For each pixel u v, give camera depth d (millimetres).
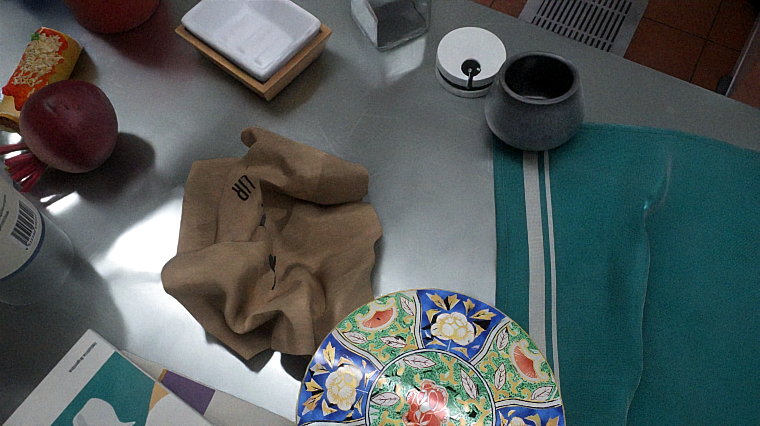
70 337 518
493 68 599
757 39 1406
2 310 530
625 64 632
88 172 588
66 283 539
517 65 572
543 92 603
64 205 573
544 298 524
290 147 513
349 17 667
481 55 606
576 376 491
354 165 523
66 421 465
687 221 552
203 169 575
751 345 503
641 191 549
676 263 535
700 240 544
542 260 539
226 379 500
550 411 344
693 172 573
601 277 529
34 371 506
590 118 604
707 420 478
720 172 573
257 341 503
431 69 634
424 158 588
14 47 657
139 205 571
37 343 516
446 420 334
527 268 535
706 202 560
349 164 522
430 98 618
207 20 622
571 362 498
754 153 580
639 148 584
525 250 542
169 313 526
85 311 528
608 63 633
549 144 551
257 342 502
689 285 526
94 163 556
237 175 515
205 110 617
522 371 352
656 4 1851
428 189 573
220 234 519
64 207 572
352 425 339
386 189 574
